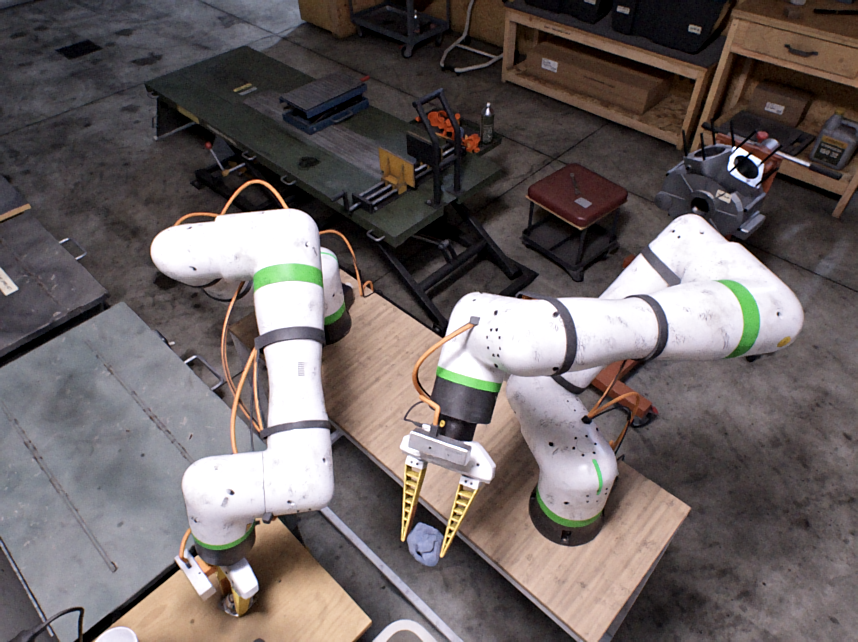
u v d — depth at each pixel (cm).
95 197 373.4
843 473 235.0
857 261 317.5
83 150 411.5
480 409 91.0
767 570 210.6
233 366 278.7
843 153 329.5
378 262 326.0
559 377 119.3
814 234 333.3
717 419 253.0
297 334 103.6
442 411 91.3
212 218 356.2
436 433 89.3
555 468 112.1
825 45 301.5
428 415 147.2
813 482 232.7
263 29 547.7
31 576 124.2
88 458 142.7
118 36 543.1
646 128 402.2
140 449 144.0
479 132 318.1
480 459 92.1
